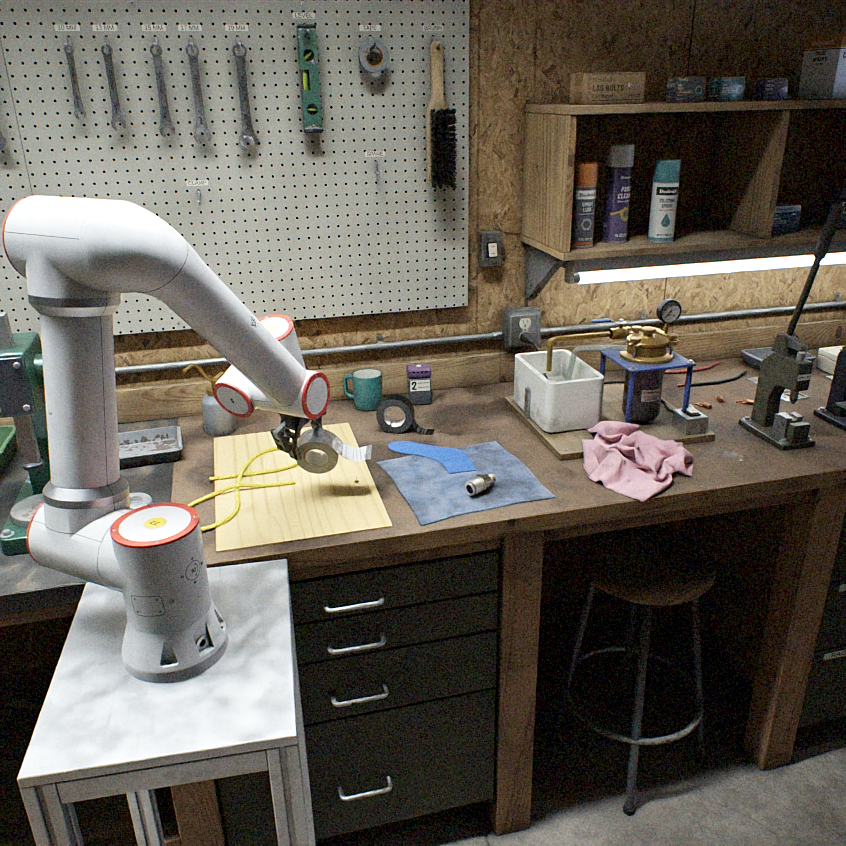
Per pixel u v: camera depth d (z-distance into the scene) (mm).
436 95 1884
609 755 2161
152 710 1039
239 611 1234
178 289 1004
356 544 1493
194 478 1745
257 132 1854
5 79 1689
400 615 1615
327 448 1587
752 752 2131
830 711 2091
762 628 2172
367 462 1806
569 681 2107
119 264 960
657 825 1955
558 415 1877
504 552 1613
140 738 994
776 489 1710
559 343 2301
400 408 1927
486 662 1722
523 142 2052
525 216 2099
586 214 1919
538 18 1946
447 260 2089
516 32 1945
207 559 1442
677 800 2022
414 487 1687
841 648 2005
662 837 1923
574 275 2038
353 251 2017
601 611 2737
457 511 1586
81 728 1011
